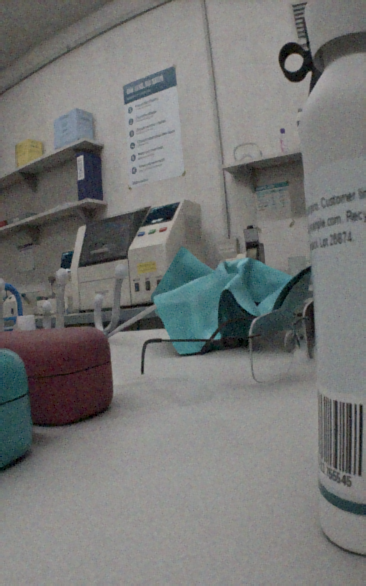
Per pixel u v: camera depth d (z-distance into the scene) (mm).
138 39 2702
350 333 90
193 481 154
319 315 102
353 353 90
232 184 2439
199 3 2467
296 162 2244
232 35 2376
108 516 134
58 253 3120
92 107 2914
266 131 2318
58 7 2742
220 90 2439
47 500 147
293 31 2187
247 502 132
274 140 2298
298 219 2259
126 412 262
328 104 90
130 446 201
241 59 2360
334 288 94
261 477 148
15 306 2826
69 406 242
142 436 214
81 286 2280
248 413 228
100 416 259
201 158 2526
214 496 140
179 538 116
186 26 2522
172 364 414
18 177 3197
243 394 269
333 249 93
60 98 3065
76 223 3022
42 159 2896
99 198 2846
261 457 166
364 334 87
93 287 2240
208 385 308
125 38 2754
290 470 149
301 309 1678
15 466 182
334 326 95
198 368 377
